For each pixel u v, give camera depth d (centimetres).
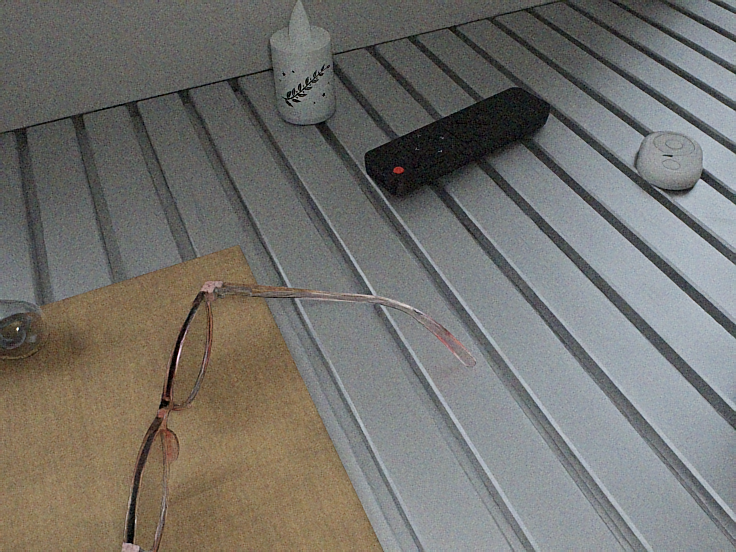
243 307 36.7
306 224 42.1
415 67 55.9
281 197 44.1
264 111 51.5
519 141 48.2
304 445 30.7
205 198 44.2
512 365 34.1
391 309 36.9
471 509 28.8
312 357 36.2
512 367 34.1
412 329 35.9
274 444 30.7
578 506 28.8
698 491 29.9
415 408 32.4
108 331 35.7
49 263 40.1
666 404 32.3
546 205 42.9
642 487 29.3
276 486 29.3
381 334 35.8
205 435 31.1
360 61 56.8
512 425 31.6
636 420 32.6
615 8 63.0
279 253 40.3
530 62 56.1
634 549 28.4
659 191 43.9
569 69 55.1
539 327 35.8
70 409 32.3
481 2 60.7
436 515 28.6
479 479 31.0
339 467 29.8
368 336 35.6
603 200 43.2
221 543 27.5
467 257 39.7
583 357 35.2
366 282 38.6
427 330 35.8
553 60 56.4
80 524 28.2
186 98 63.9
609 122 49.5
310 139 48.7
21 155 50.1
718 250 40.8
